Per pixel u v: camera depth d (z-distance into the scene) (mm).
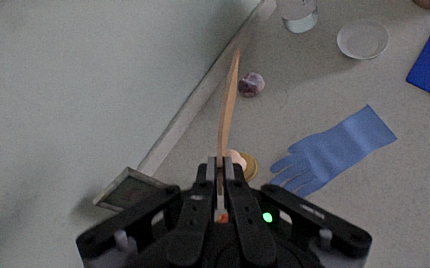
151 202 122
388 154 383
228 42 567
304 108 480
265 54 565
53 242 510
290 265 82
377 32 445
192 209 108
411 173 357
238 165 169
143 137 539
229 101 224
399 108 396
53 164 418
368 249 87
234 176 154
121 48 397
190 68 527
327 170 418
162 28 430
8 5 259
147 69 454
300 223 108
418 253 315
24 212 421
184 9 439
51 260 533
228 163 164
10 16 267
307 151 444
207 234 100
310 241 100
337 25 501
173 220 131
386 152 386
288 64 529
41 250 495
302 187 429
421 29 412
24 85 321
